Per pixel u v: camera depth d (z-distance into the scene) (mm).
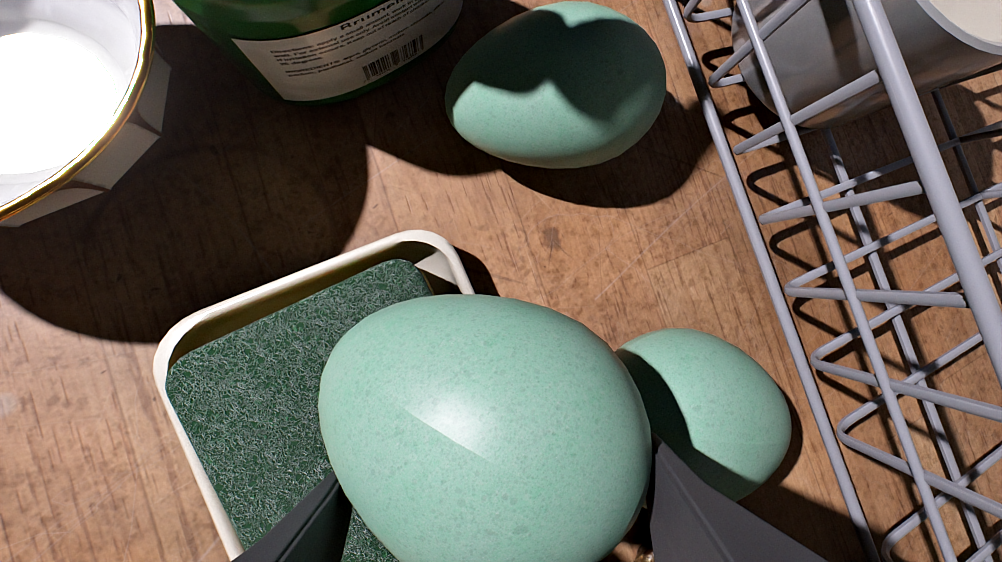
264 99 189
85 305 162
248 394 144
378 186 197
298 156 190
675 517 113
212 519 151
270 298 170
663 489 121
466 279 186
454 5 192
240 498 140
